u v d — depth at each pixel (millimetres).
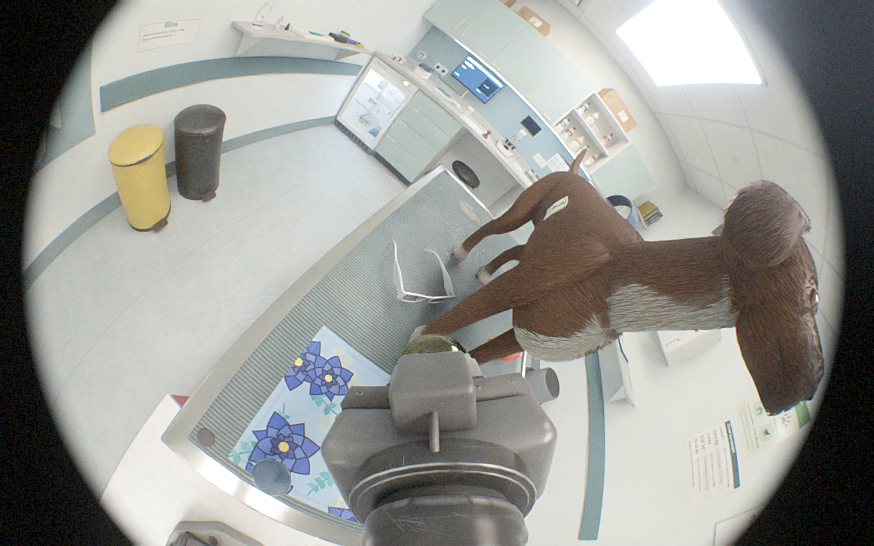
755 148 409
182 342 628
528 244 361
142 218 573
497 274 813
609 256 214
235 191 1120
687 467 478
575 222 290
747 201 67
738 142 542
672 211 1756
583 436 1216
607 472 868
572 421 1384
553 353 247
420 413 76
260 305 978
